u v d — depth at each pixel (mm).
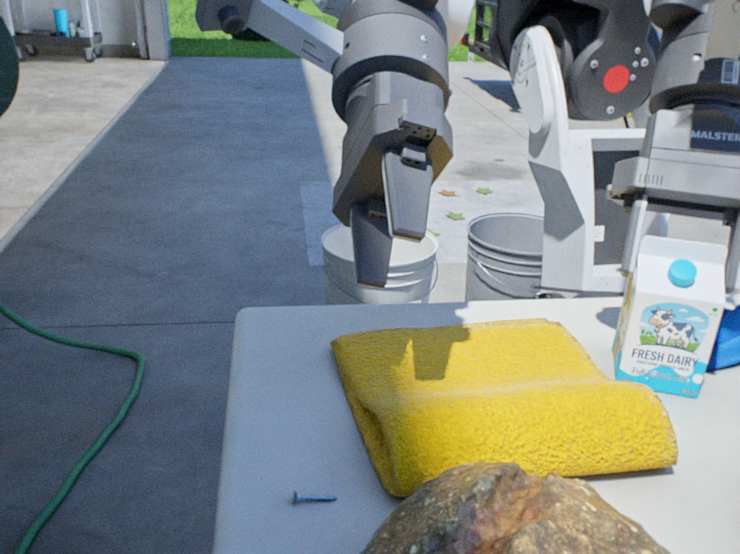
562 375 513
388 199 423
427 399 447
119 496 1429
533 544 271
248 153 3818
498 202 3214
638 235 518
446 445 418
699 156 507
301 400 508
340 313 632
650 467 438
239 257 2544
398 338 558
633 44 773
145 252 2554
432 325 617
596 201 826
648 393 453
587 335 611
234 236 2725
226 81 5796
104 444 1575
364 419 482
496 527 297
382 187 484
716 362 566
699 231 2964
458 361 530
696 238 2888
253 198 3142
